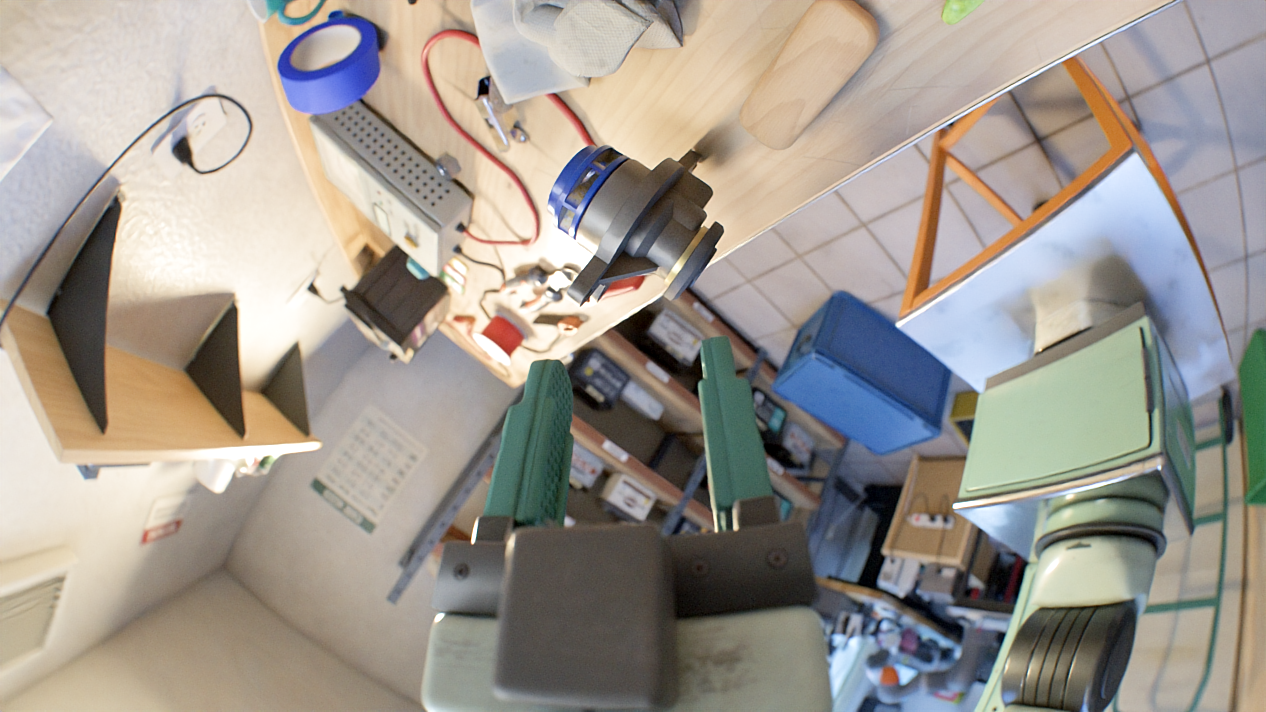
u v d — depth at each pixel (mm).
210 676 560
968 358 529
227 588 1080
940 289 499
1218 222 407
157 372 424
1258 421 327
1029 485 311
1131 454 206
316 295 927
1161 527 176
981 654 1491
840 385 1463
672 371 2134
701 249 244
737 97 248
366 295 821
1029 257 367
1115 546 197
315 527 1476
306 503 1482
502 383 2019
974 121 675
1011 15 121
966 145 881
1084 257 318
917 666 2839
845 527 2830
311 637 1311
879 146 223
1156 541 172
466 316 1033
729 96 251
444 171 488
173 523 655
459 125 417
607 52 208
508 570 76
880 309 1504
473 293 852
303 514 1463
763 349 2132
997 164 861
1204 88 260
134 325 354
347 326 1370
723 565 90
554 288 586
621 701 56
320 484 1531
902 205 1136
